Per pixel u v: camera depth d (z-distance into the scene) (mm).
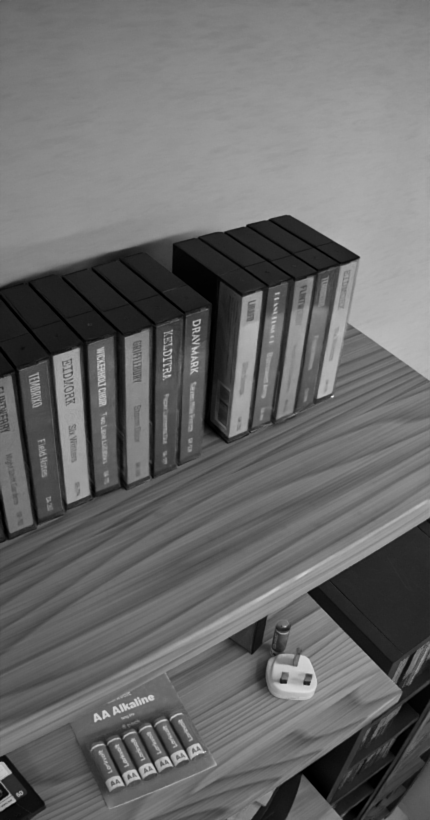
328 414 494
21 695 322
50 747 625
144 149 466
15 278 464
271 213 565
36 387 351
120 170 465
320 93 523
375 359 548
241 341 421
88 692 328
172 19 421
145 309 379
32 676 330
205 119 480
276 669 686
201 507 422
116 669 337
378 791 1352
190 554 395
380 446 472
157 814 582
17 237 448
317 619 755
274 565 392
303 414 493
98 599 368
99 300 383
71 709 328
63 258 478
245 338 421
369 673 705
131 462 419
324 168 570
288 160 544
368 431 483
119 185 471
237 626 377
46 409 362
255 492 434
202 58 450
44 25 378
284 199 565
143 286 397
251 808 1001
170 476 441
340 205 606
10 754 615
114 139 449
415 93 581
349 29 503
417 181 648
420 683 978
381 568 914
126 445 409
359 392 515
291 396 478
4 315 368
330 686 692
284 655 699
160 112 456
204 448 461
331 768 1021
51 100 409
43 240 461
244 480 441
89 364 365
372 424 489
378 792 1354
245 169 525
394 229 667
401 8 518
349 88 537
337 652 723
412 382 528
